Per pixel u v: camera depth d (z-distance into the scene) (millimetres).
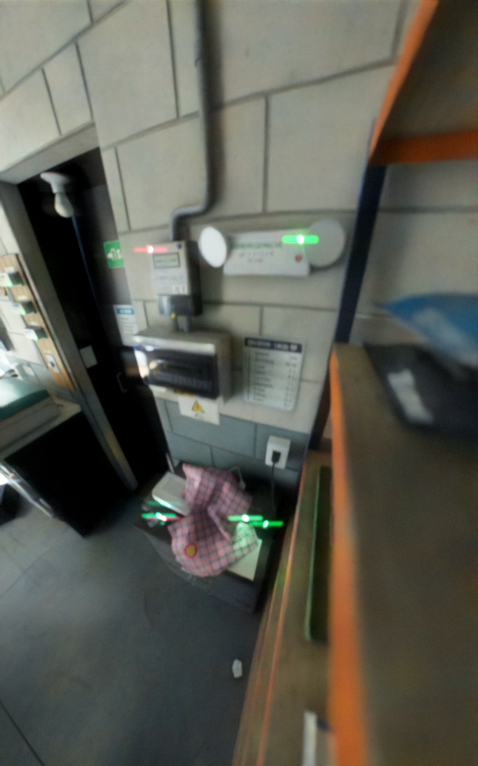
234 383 649
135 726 670
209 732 664
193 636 903
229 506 713
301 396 584
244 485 784
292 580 333
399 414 163
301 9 247
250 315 524
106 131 420
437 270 342
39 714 678
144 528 717
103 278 986
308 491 490
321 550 371
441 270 339
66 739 635
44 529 1313
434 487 138
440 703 60
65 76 388
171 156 403
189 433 869
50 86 408
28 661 795
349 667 75
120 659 824
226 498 725
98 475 1358
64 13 334
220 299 532
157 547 850
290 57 275
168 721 684
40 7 340
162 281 501
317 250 356
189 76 326
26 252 751
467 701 60
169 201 452
